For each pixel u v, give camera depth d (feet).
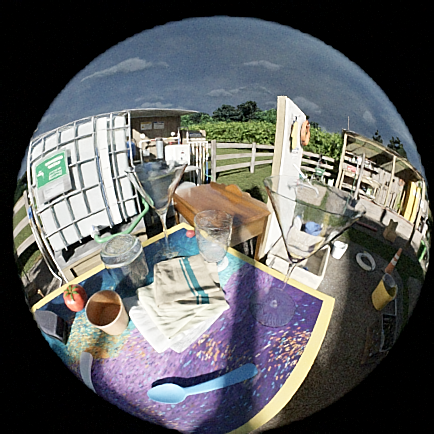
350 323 3.075
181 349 0.570
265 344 0.614
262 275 1.029
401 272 4.088
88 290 0.772
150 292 0.815
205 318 0.701
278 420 0.965
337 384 1.431
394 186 11.351
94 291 0.780
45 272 3.714
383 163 11.634
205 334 0.668
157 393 0.341
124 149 3.424
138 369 0.441
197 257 1.142
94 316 0.572
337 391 1.156
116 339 0.551
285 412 1.209
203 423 0.218
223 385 0.418
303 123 3.676
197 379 0.454
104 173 3.225
